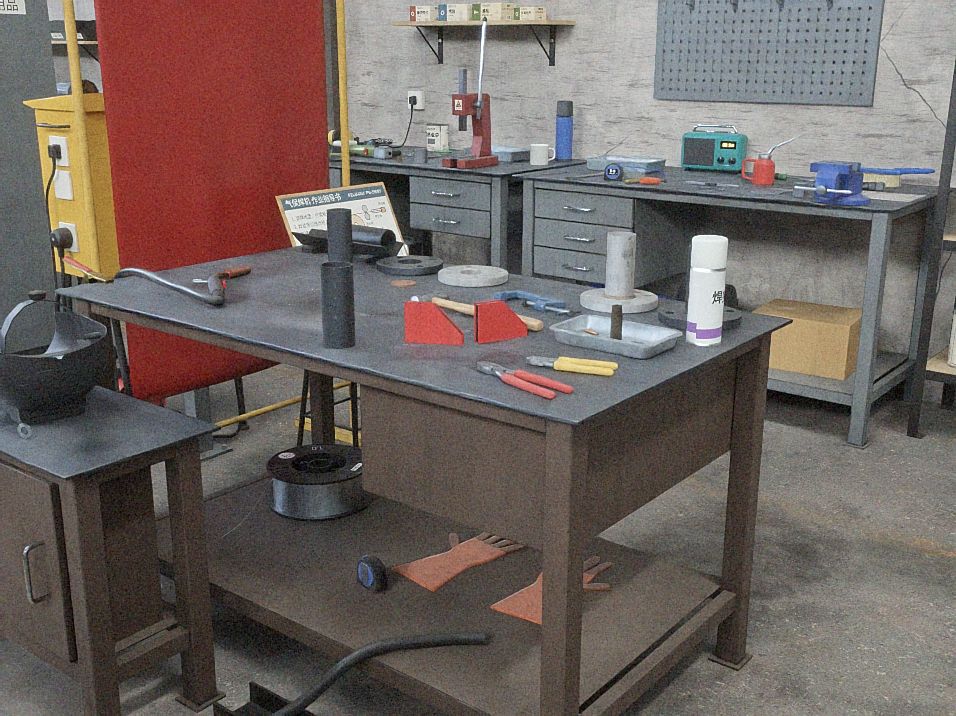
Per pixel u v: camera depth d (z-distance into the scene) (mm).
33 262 4488
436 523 2632
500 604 2241
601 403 1655
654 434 1958
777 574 2769
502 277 2475
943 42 3827
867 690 2276
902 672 2343
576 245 4185
